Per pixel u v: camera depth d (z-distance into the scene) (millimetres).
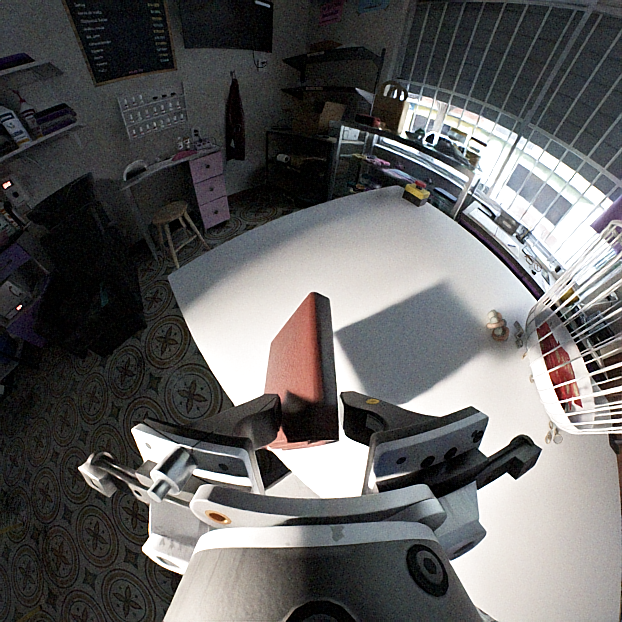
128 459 577
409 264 367
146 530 372
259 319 274
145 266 1337
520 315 338
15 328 426
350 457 185
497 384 236
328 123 1150
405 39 433
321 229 397
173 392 868
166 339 1027
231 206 1866
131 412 737
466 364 257
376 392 231
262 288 302
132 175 835
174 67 493
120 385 802
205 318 266
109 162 697
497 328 273
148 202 1182
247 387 222
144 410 768
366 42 552
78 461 438
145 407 779
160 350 983
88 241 657
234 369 232
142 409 767
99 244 724
